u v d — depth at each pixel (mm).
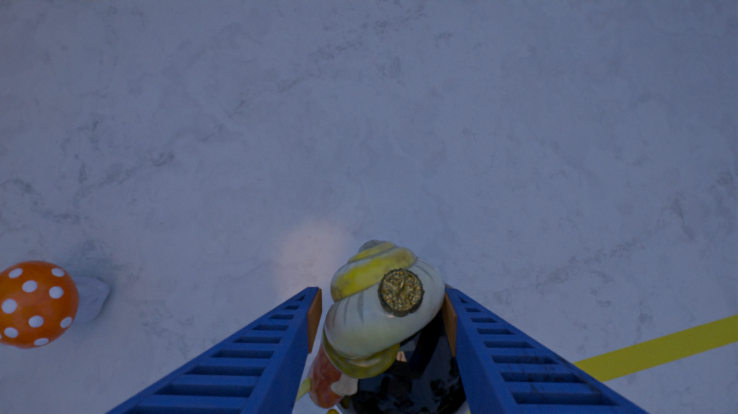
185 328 390
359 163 419
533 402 87
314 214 410
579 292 408
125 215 403
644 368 399
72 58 425
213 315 392
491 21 447
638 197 424
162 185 409
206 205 407
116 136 414
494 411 86
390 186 417
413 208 414
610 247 415
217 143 417
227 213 407
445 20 446
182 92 424
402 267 140
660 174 429
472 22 446
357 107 428
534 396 87
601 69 444
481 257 409
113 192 406
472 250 410
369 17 443
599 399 87
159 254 399
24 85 419
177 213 405
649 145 433
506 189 421
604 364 398
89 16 432
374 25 442
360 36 439
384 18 443
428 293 135
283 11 441
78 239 398
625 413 79
